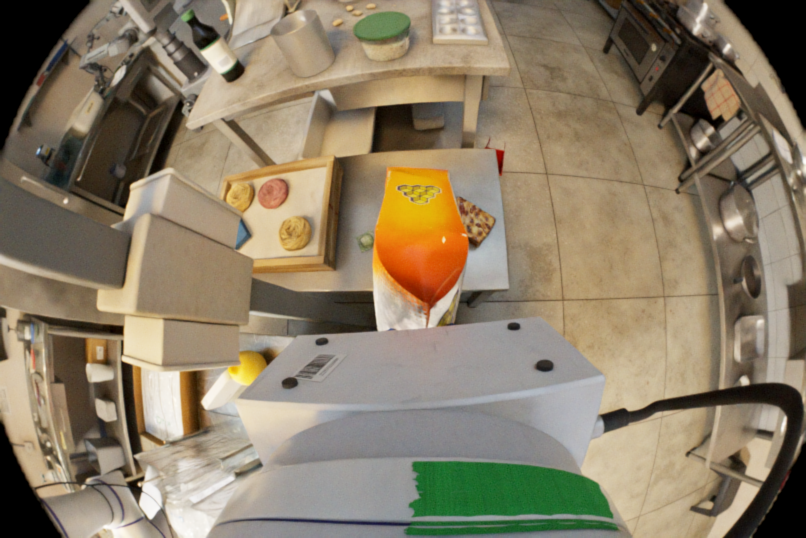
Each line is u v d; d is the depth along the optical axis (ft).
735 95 1.629
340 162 2.664
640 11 2.709
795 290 1.751
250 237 2.407
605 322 3.920
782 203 1.929
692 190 3.982
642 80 3.768
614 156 4.316
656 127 4.293
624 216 4.129
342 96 2.111
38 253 0.234
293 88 1.745
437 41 1.624
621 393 3.687
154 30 2.573
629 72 4.595
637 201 4.132
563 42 4.927
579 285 4.070
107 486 1.183
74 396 3.561
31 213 0.199
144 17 1.984
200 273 0.737
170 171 0.589
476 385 0.285
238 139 2.367
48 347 2.325
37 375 2.153
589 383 0.253
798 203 0.983
